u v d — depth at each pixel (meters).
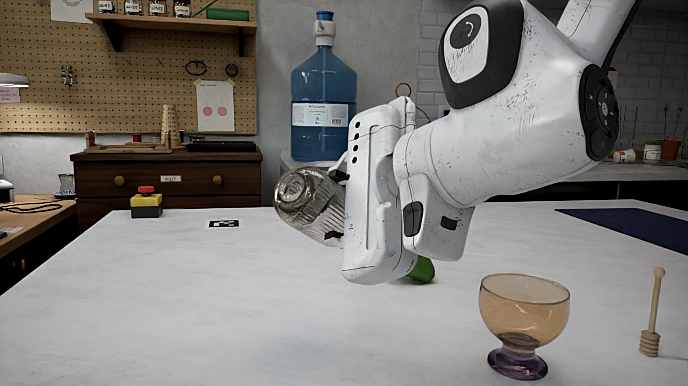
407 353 0.556
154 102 1.894
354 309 0.679
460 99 0.388
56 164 1.879
